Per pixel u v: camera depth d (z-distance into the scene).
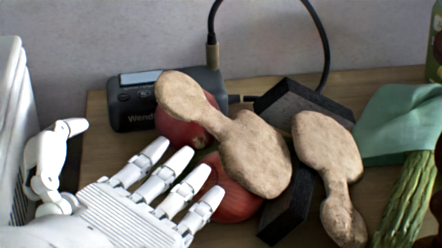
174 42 0.999
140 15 0.975
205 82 0.928
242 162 0.736
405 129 0.850
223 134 0.751
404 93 0.912
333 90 0.985
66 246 0.435
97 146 0.910
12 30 0.972
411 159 0.819
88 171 0.873
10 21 0.965
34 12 0.961
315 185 0.839
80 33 0.982
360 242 0.748
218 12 0.981
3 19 0.963
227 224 0.795
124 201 0.566
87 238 0.457
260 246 0.768
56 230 0.445
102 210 0.537
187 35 0.995
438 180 0.838
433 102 0.873
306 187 0.769
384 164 0.860
